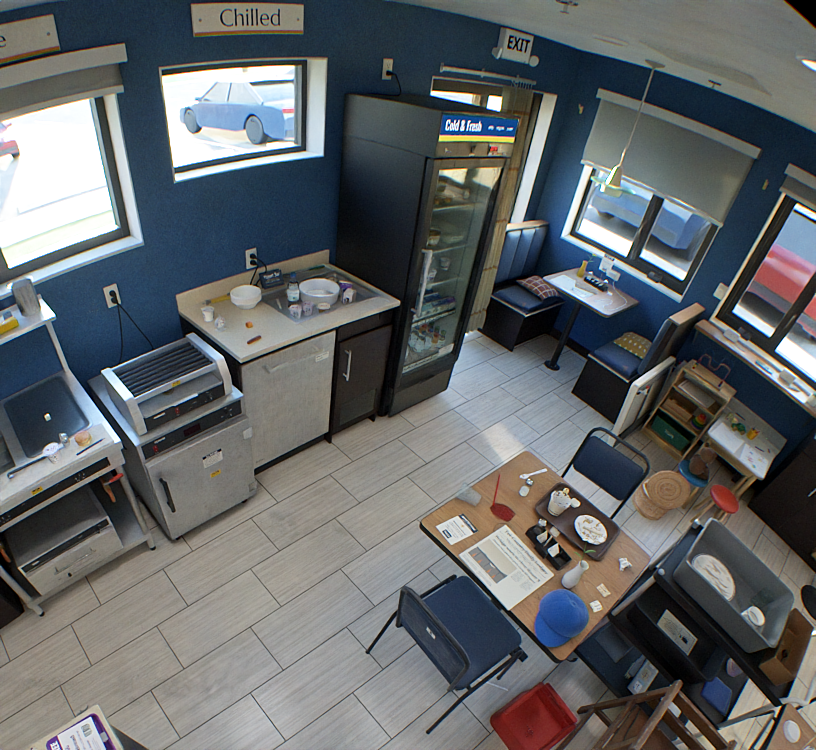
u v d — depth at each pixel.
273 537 2.698
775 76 0.709
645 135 2.200
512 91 2.105
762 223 1.974
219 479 2.421
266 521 2.756
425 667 2.295
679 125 1.953
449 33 1.713
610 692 2.198
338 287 2.405
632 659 2.134
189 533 2.712
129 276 2.025
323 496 2.856
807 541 2.526
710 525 1.591
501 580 1.679
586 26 1.126
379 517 2.776
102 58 1.147
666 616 1.862
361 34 1.562
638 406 3.027
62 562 2.213
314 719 2.165
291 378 2.435
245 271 2.389
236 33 1.333
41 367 2.092
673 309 2.879
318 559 2.622
